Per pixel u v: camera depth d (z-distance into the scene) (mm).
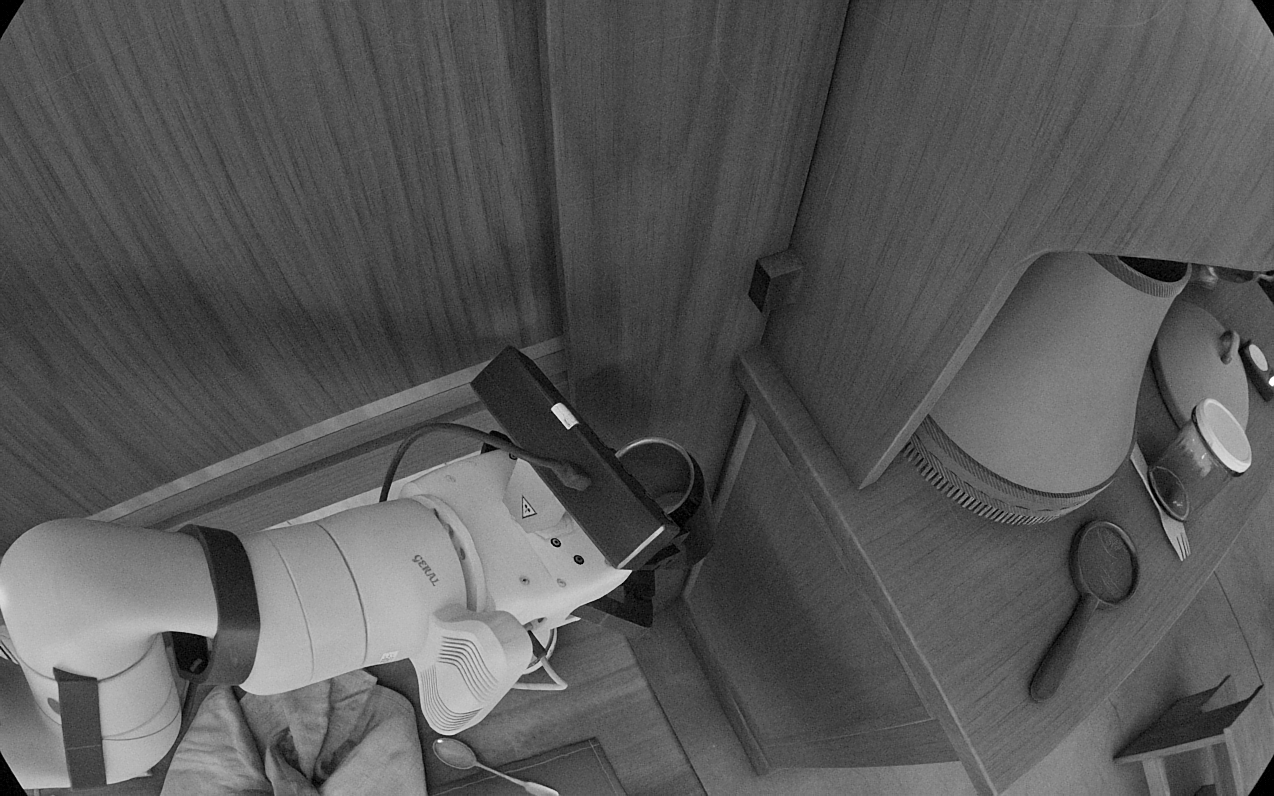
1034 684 387
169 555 185
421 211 359
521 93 323
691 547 455
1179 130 154
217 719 497
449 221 375
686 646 1289
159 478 420
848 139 349
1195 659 1186
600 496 287
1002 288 286
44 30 148
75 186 220
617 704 559
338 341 411
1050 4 182
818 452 506
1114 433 408
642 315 450
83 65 177
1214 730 777
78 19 158
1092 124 193
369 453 512
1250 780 627
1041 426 407
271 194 298
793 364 520
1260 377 551
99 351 304
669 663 1268
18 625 122
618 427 569
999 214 265
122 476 395
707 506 440
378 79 277
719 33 281
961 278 307
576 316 420
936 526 472
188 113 233
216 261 310
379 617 240
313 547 235
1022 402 409
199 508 472
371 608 238
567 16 244
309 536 240
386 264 379
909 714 500
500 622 246
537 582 299
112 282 276
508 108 328
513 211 392
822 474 495
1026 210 248
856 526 472
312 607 218
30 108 171
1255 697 729
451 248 394
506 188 374
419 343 451
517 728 542
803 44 305
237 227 302
